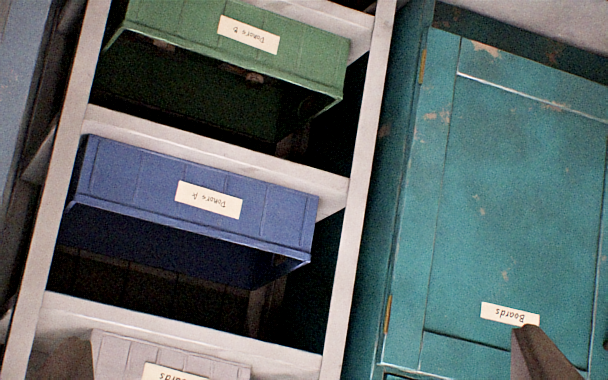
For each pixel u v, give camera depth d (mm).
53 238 1853
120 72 2327
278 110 2447
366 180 2078
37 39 1355
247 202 2050
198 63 2398
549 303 2093
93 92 2417
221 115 2393
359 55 2263
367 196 2167
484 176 2102
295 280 2402
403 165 2065
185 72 2382
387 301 1968
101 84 2306
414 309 1986
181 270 2291
